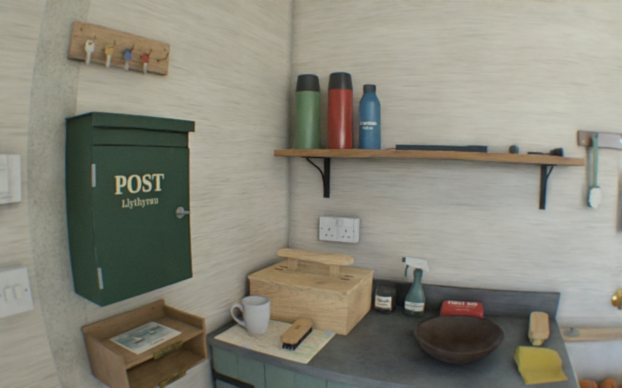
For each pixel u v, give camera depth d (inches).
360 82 53.27
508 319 42.95
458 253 48.48
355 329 44.01
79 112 26.71
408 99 50.32
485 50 44.62
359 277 47.29
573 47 38.31
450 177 48.48
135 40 30.46
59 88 24.55
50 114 24.11
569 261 40.92
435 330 39.04
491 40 44.04
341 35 53.97
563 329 40.45
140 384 27.24
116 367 24.83
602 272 38.32
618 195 36.89
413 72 49.64
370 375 32.97
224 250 45.74
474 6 44.47
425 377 31.72
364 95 47.63
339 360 36.26
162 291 36.39
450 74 47.29
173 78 36.37
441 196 49.21
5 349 19.58
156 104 34.67
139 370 29.55
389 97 51.53
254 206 51.26
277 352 37.92
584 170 39.41
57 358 24.21
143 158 28.22
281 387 37.39
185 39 37.20
